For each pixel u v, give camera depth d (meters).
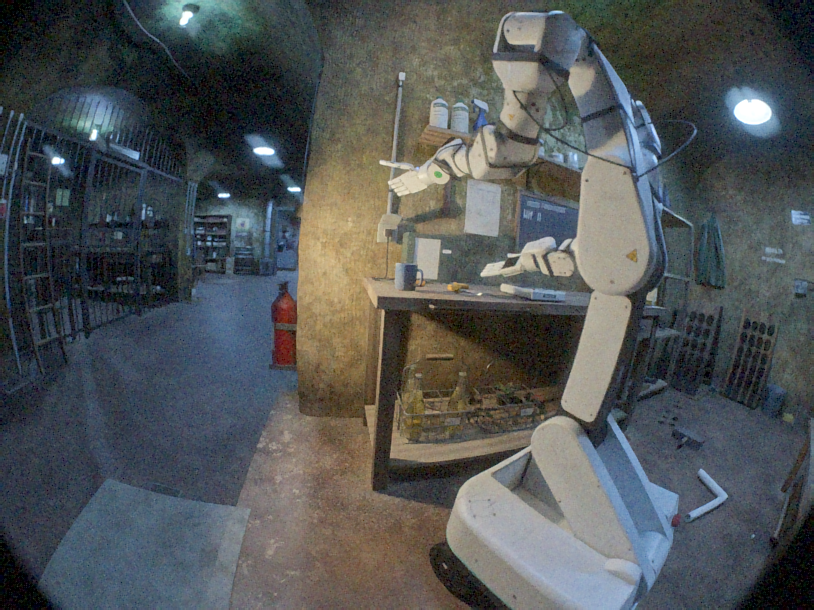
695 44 0.568
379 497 0.924
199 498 0.769
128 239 2.474
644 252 0.345
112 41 0.840
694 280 2.005
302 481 0.953
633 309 0.407
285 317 1.527
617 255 0.390
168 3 0.889
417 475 1.069
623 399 1.496
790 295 0.728
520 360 1.657
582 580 0.261
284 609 0.388
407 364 1.510
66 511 0.293
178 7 0.991
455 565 0.501
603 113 0.411
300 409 1.460
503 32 0.382
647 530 0.323
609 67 0.379
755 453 0.517
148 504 0.586
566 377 1.766
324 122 1.260
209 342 2.487
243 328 3.107
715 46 0.446
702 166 1.649
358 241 1.377
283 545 0.625
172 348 2.149
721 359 1.552
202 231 8.043
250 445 1.204
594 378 0.463
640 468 0.418
